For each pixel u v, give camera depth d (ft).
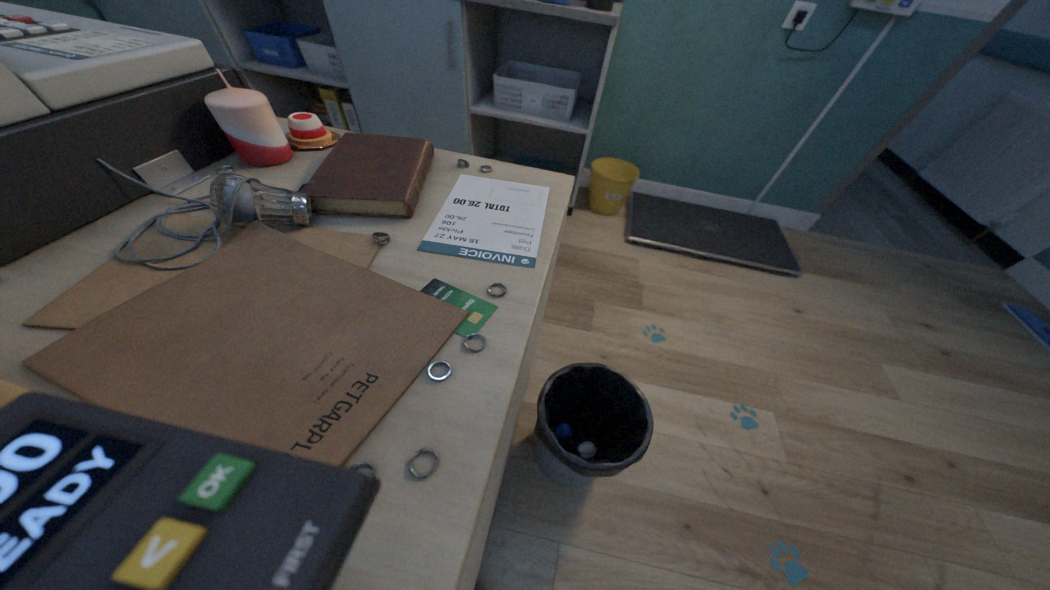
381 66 4.502
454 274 1.255
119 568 0.368
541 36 4.976
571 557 2.699
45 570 0.372
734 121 5.387
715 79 5.014
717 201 6.465
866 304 5.268
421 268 1.257
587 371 2.681
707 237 5.728
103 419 0.479
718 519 3.001
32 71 1.038
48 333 0.926
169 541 0.386
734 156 5.794
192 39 1.409
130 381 0.848
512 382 0.983
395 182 1.458
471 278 1.251
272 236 1.212
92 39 1.273
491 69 5.235
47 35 1.253
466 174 1.761
